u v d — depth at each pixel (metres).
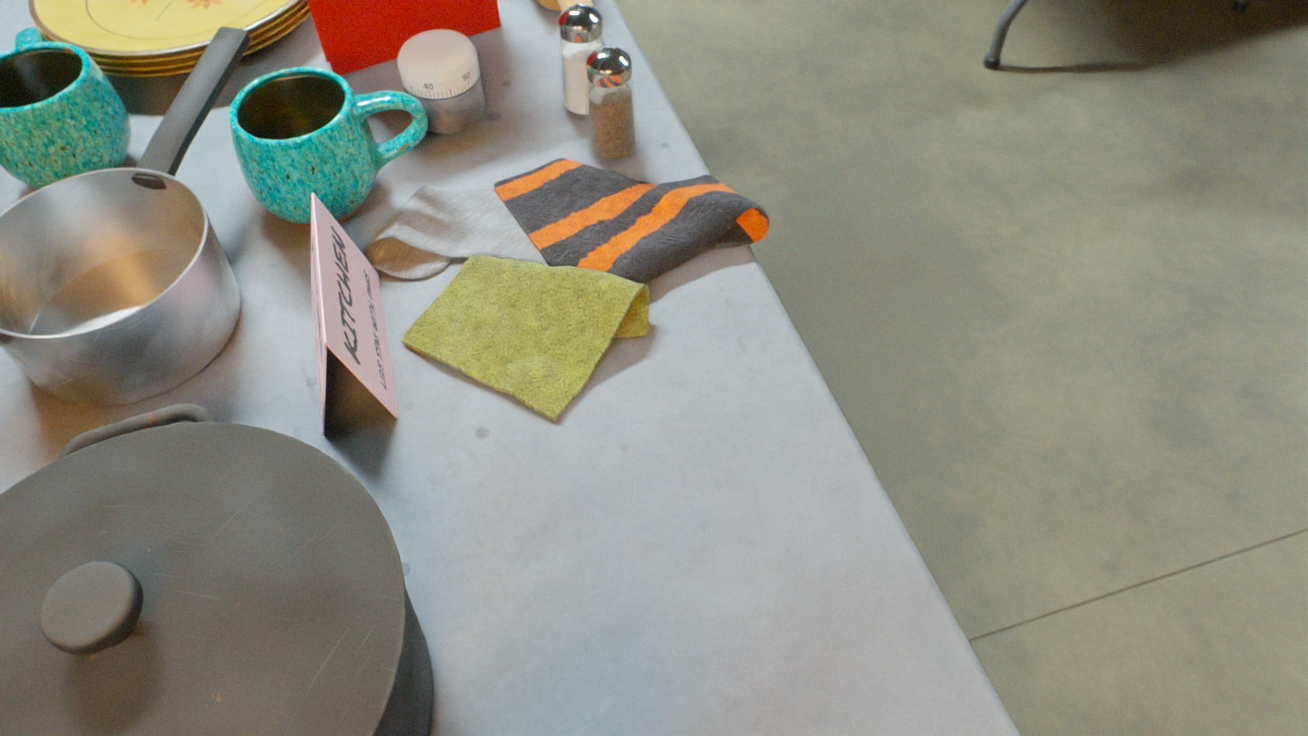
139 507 0.451
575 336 0.642
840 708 0.502
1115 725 1.217
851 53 2.086
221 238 0.729
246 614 0.416
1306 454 1.446
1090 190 1.804
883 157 1.879
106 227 0.695
